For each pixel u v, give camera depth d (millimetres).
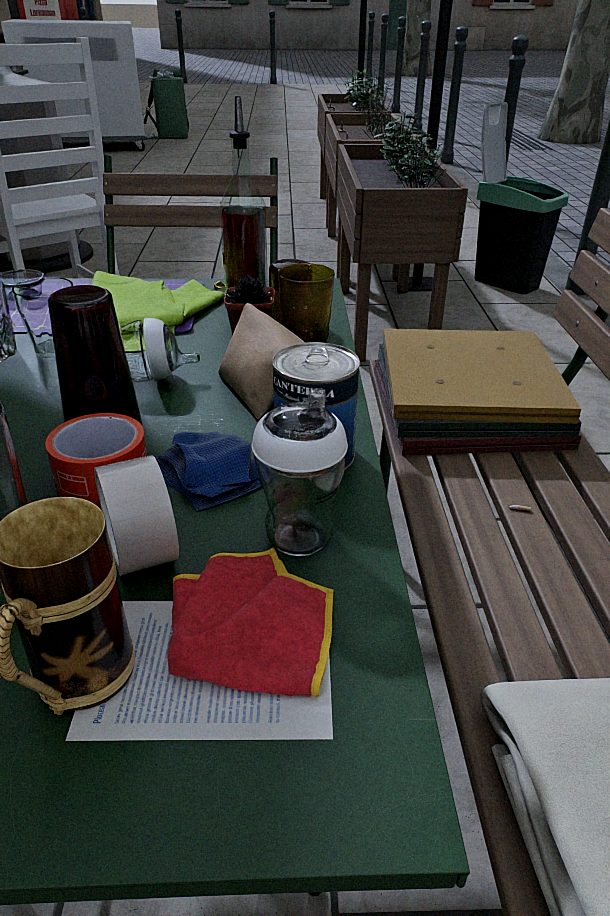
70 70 5520
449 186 2357
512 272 3129
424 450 1205
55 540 469
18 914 1010
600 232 1343
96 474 563
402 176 2377
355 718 471
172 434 775
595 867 553
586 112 6321
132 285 1156
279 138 6614
